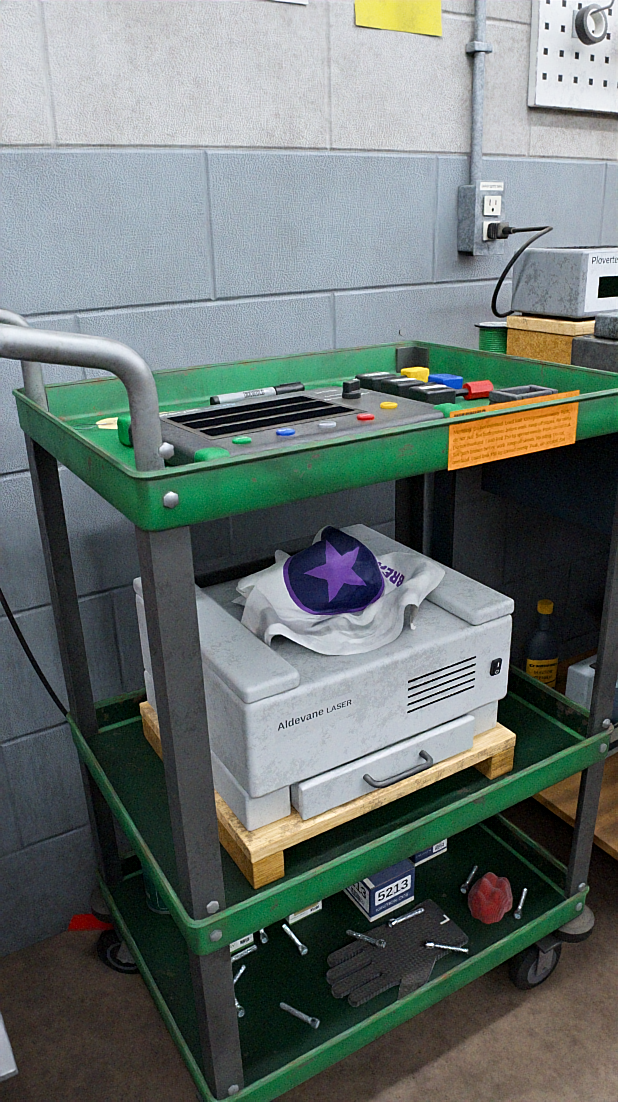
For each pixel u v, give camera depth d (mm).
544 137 1360
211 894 761
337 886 846
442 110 1241
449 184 1291
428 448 721
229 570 1056
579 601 1817
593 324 1144
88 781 1116
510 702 1177
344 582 950
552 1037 1147
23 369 906
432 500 1487
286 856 901
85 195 1013
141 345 1114
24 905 1301
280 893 804
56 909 1336
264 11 1053
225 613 930
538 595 1734
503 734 1011
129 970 1262
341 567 947
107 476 659
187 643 659
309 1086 1092
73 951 1319
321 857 898
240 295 1166
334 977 1055
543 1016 1180
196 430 781
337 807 894
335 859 832
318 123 1144
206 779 714
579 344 1098
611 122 1428
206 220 1105
